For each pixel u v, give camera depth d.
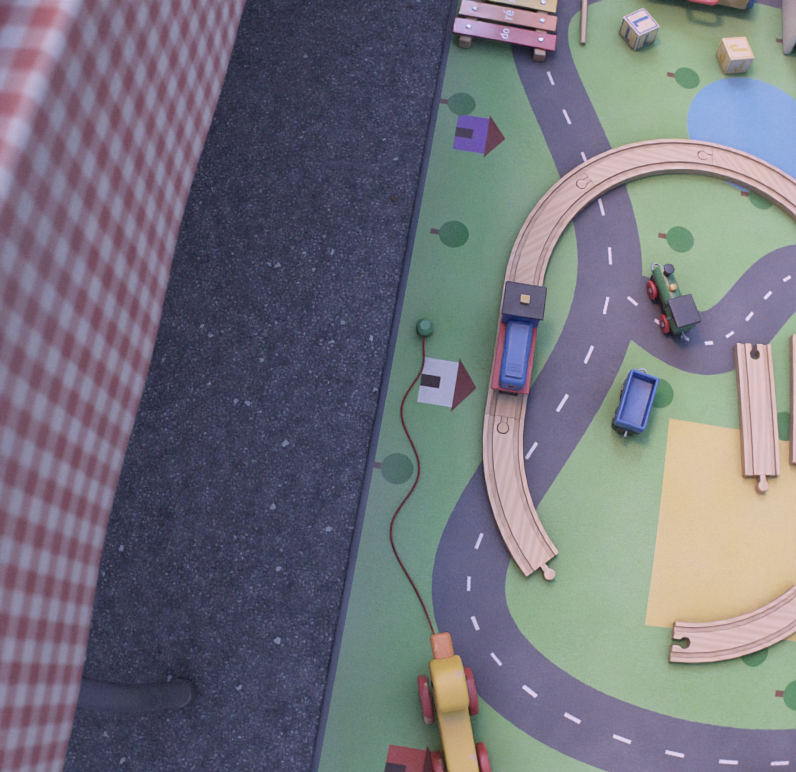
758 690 0.888
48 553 0.316
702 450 0.966
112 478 0.372
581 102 1.094
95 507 0.357
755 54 1.117
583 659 0.905
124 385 0.367
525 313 0.940
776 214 1.048
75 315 0.313
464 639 0.913
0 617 0.281
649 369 0.994
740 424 0.969
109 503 0.373
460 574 0.933
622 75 1.106
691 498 0.951
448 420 0.981
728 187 1.059
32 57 0.259
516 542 0.932
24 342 0.279
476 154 1.073
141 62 0.332
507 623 0.917
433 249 1.038
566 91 1.099
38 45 0.261
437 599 0.926
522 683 0.899
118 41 0.308
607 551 0.937
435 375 0.995
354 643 0.914
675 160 1.056
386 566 0.937
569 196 1.043
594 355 0.999
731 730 0.877
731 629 0.897
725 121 1.086
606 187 1.046
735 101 1.095
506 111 1.091
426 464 0.967
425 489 0.960
